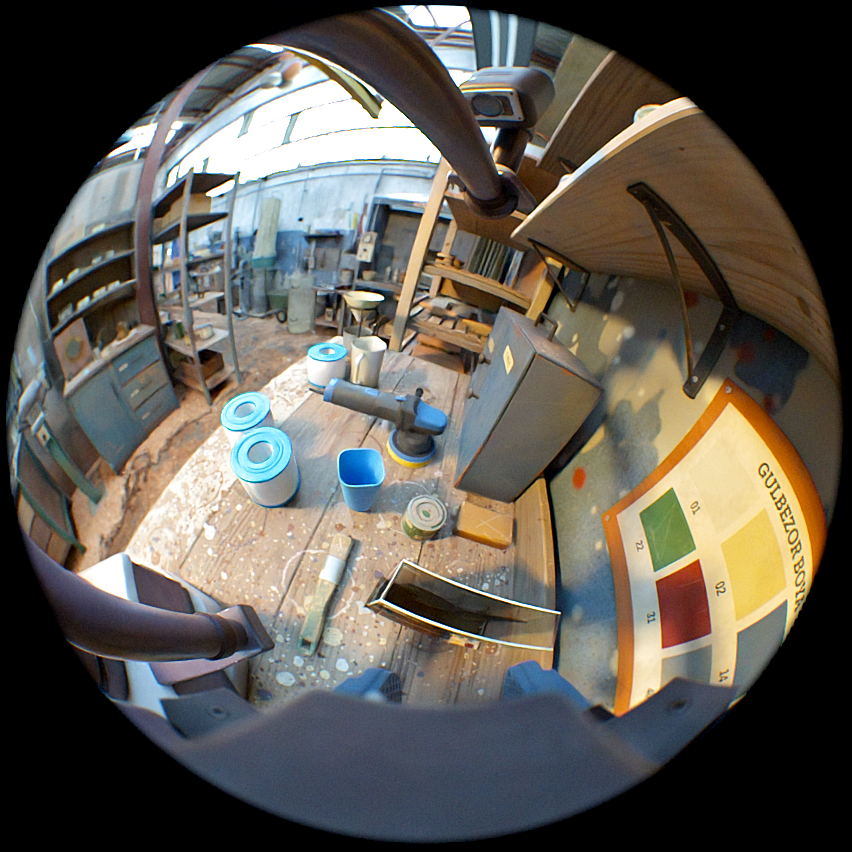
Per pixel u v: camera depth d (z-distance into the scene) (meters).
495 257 1.621
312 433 0.436
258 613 0.168
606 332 0.332
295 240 2.300
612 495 0.238
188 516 0.208
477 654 0.200
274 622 0.171
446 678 0.166
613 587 0.159
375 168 1.528
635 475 0.206
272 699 0.075
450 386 0.720
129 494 0.496
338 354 0.533
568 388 0.256
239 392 1.537
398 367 0.725
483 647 0.210
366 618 0.220
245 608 0.085
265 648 0.068
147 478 0.659
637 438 0.220
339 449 0.428
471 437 0.429
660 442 0.174
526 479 0.377
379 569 0.283
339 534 0.293
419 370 0.745
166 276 2.635
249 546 0.234
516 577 0.301
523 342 0.284
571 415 0.279
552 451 0.326
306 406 0.487
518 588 0.279
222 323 2.434
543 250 0.438
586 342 0.406
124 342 0.437
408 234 2.067
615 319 0.302
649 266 0.151
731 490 0.055
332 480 0.374
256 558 0.226
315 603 0.206
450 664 0.185
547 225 0.252
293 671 0.124
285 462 0.279
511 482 0.389
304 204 1.886
